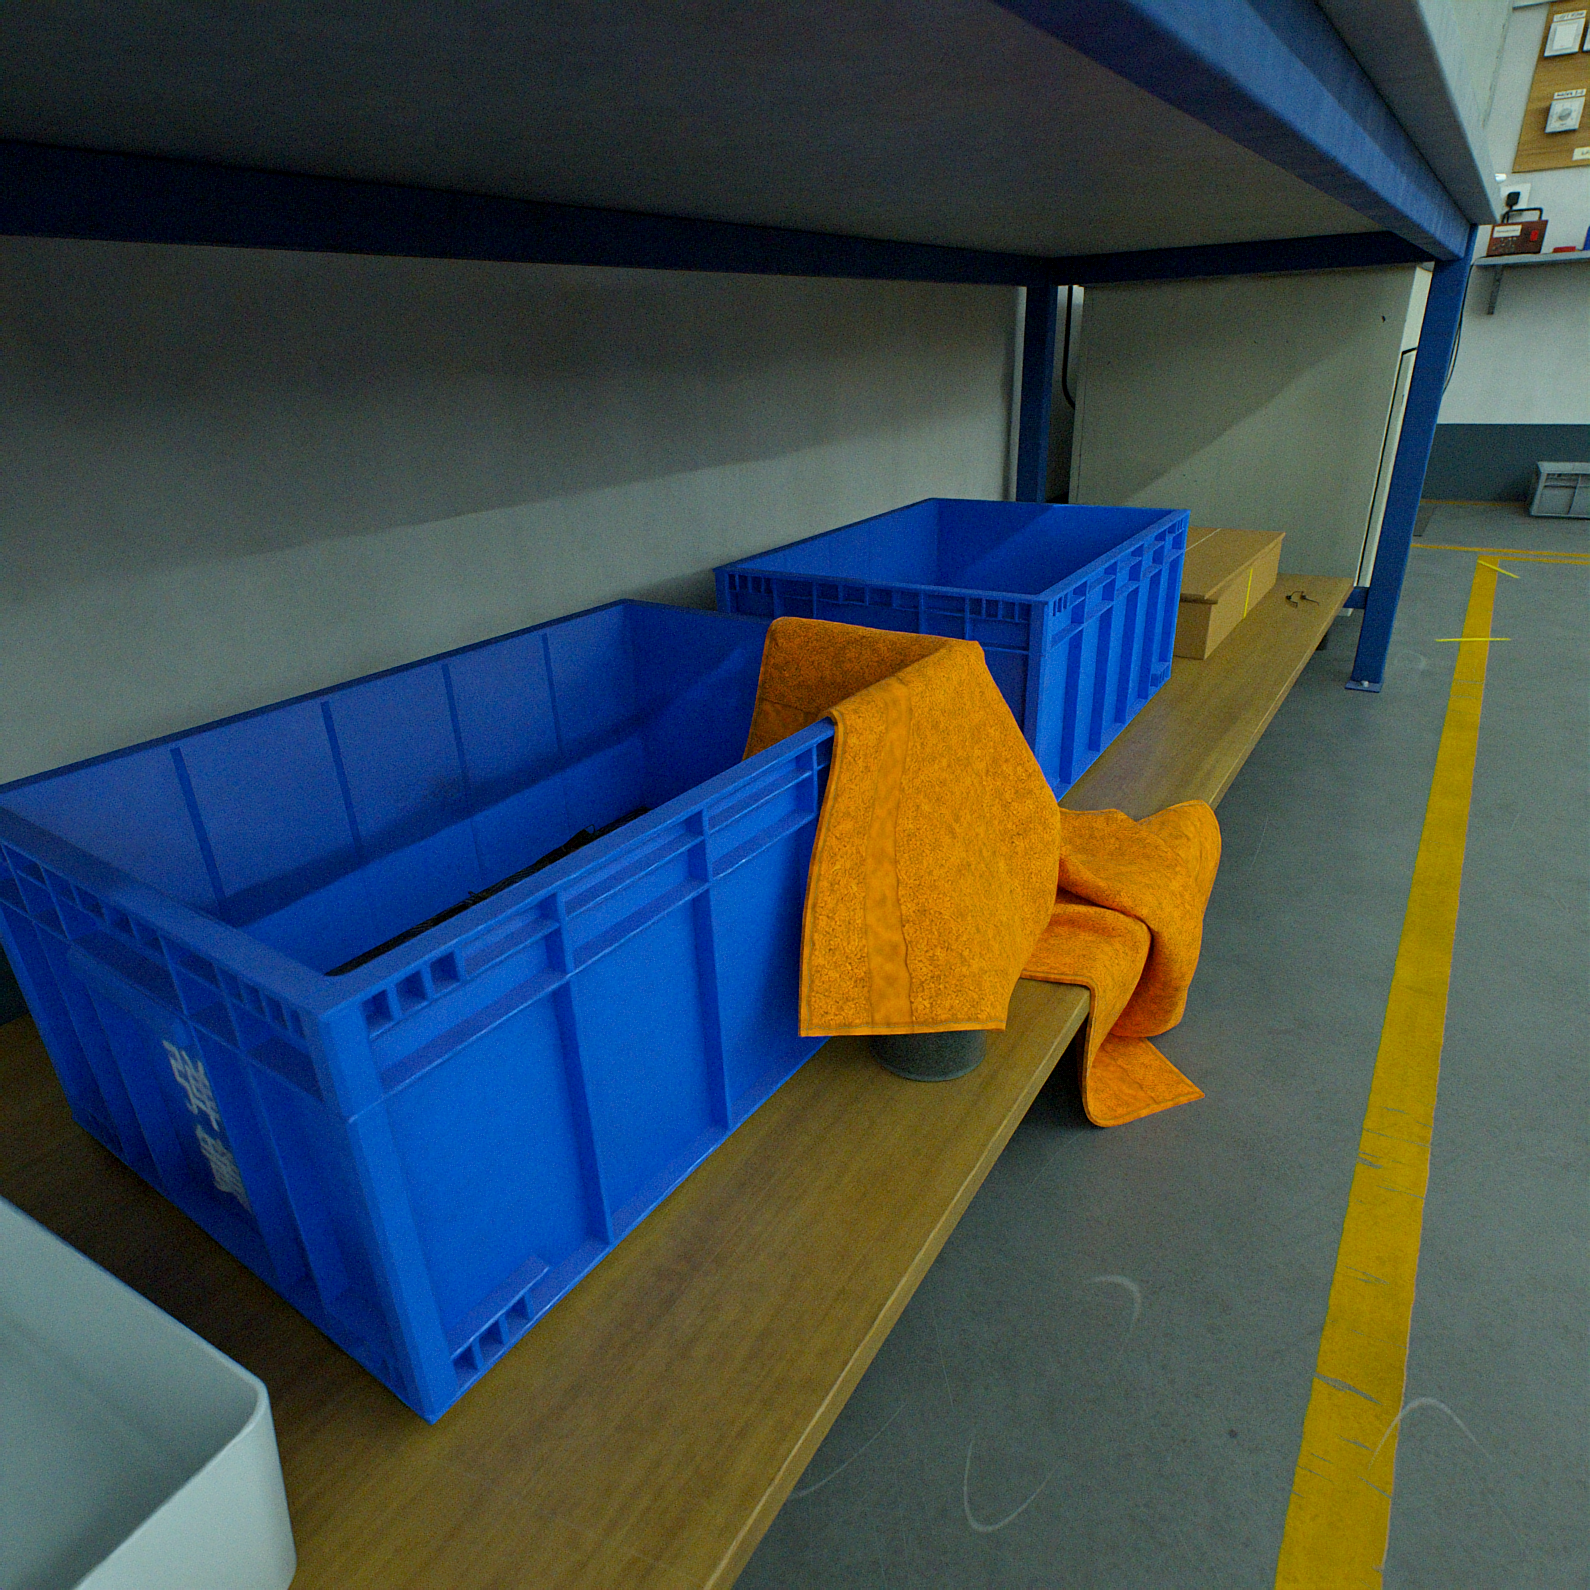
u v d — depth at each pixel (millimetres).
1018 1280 755
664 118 632
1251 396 2015
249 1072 424
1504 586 2607
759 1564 587
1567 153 3341
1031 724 926
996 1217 809
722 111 619
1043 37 491
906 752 661
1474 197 1258
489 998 443
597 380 1168
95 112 569
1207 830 989
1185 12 309
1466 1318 714
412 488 994
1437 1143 865
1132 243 1728
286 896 710
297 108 574
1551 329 3526
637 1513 423
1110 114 674
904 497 1844
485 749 826
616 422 1206
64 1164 621
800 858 631
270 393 862
